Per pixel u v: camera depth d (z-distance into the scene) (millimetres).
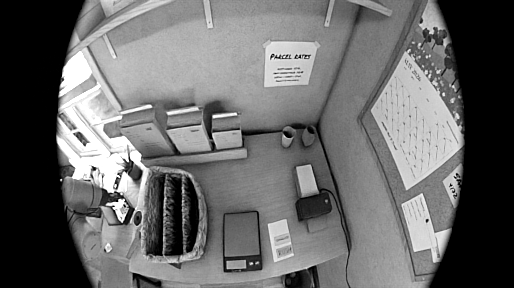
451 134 192
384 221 457
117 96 615
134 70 553
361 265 571
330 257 618
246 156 885
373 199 531
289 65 697
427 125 272
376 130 500
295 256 631
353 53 601
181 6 438
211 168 860
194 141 741
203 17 487
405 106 352
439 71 212
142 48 498
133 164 875
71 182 280
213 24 515
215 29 530
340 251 628
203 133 707
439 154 232
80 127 687
